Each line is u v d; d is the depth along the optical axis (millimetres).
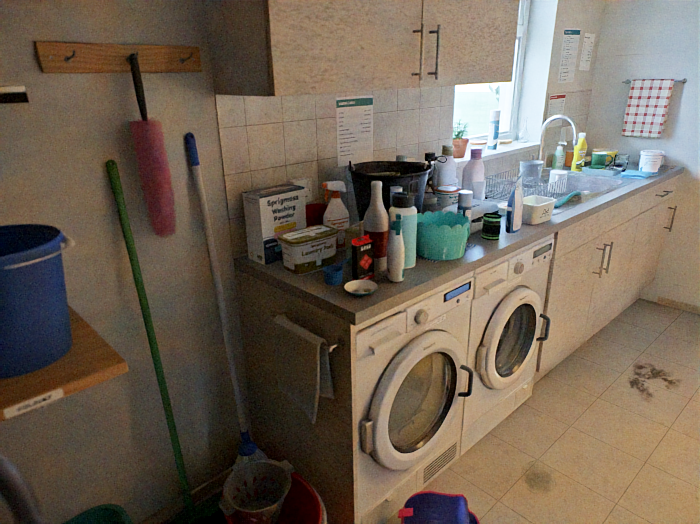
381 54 1557
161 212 1442
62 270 1111
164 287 1600
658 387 2511
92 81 1318
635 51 3118
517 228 1942
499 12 1917
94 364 1098
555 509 1833
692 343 2898
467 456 2085
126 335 1554
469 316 1820
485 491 1913
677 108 3037
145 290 1559
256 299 1700
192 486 1882
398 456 1642
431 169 1801
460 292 1717
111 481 1648
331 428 1560
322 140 1882
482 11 1845
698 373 2619
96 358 1121
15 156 1245
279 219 1666
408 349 1559
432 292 1607
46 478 1500
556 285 2257
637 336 2981
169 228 1461
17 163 1251
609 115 3313
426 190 2231
